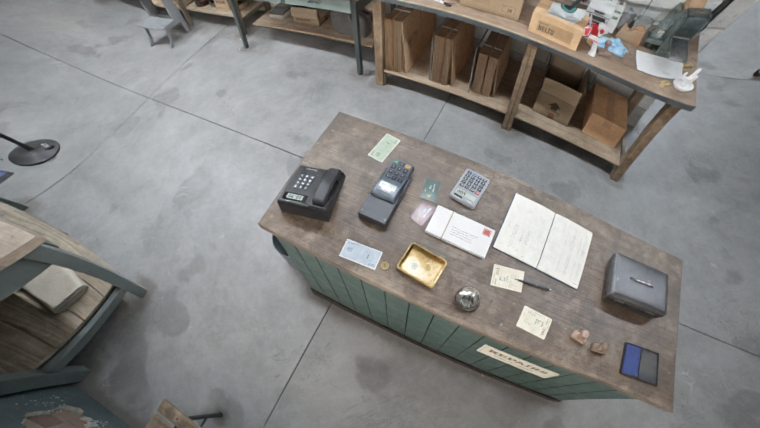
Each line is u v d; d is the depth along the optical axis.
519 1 1.800
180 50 3.313
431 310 1.117
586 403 1.739
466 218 1.242
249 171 2.485
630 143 2.619
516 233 1.216
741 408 1.715
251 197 2.384
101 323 1.780
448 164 1.363
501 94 2.589
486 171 1.349
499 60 2.271
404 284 1.154
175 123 2.762
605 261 1.174
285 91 2.860
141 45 3.416
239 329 1.973
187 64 3.171
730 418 1.691
